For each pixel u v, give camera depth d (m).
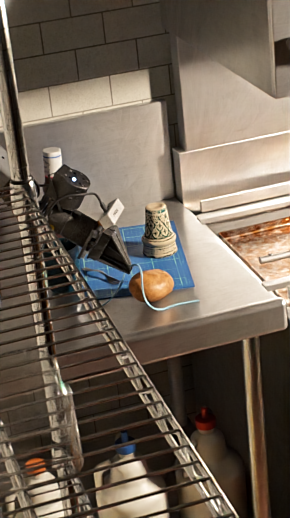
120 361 1.104
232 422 2.823
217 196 2.851
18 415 2.996
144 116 2.768
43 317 1.561
